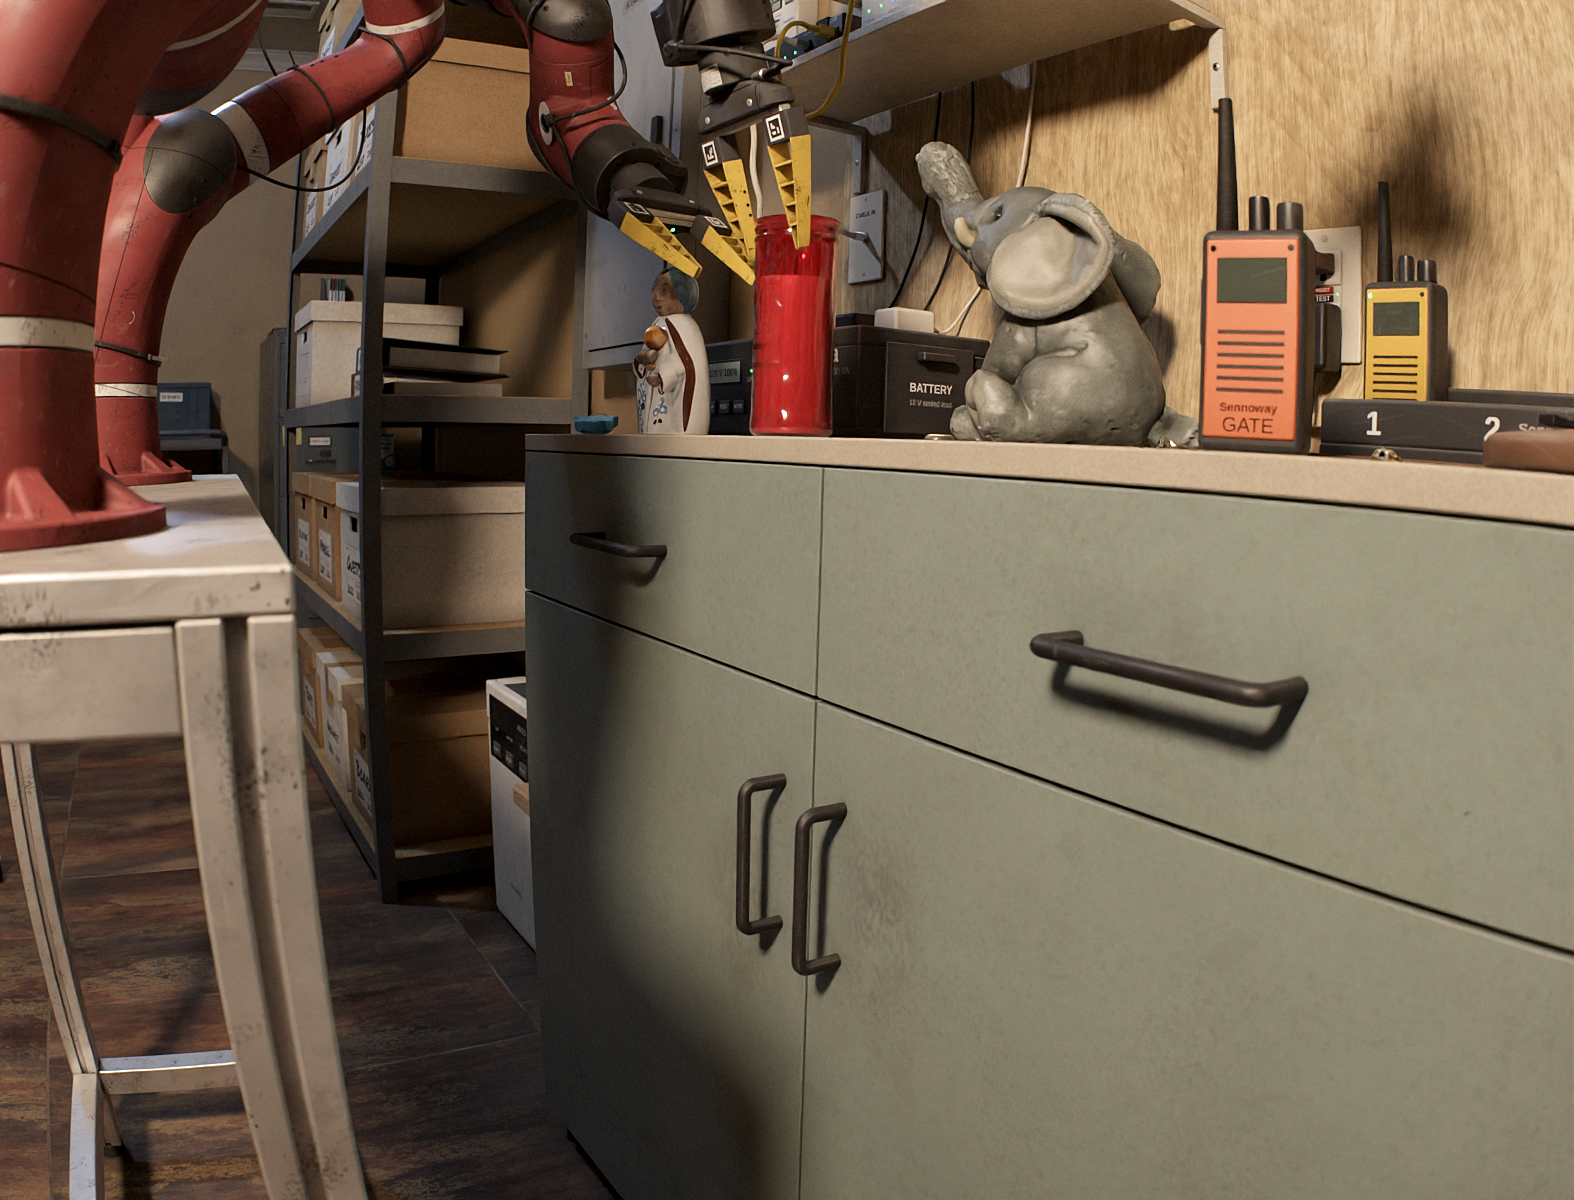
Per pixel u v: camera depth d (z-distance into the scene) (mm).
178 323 4239
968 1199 609
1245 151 876
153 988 1515
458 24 2192
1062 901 543
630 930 1008
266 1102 332
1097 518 515
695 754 873
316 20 3930
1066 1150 540
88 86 349
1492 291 699
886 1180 681
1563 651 327
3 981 1402
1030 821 562
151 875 1957
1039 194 839
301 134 1128
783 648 755
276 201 4408
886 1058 676
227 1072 1139
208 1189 1052
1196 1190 464
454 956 1789
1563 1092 311
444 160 1930
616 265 1768
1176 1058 479
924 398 1035
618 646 989
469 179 1904
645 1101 1013
